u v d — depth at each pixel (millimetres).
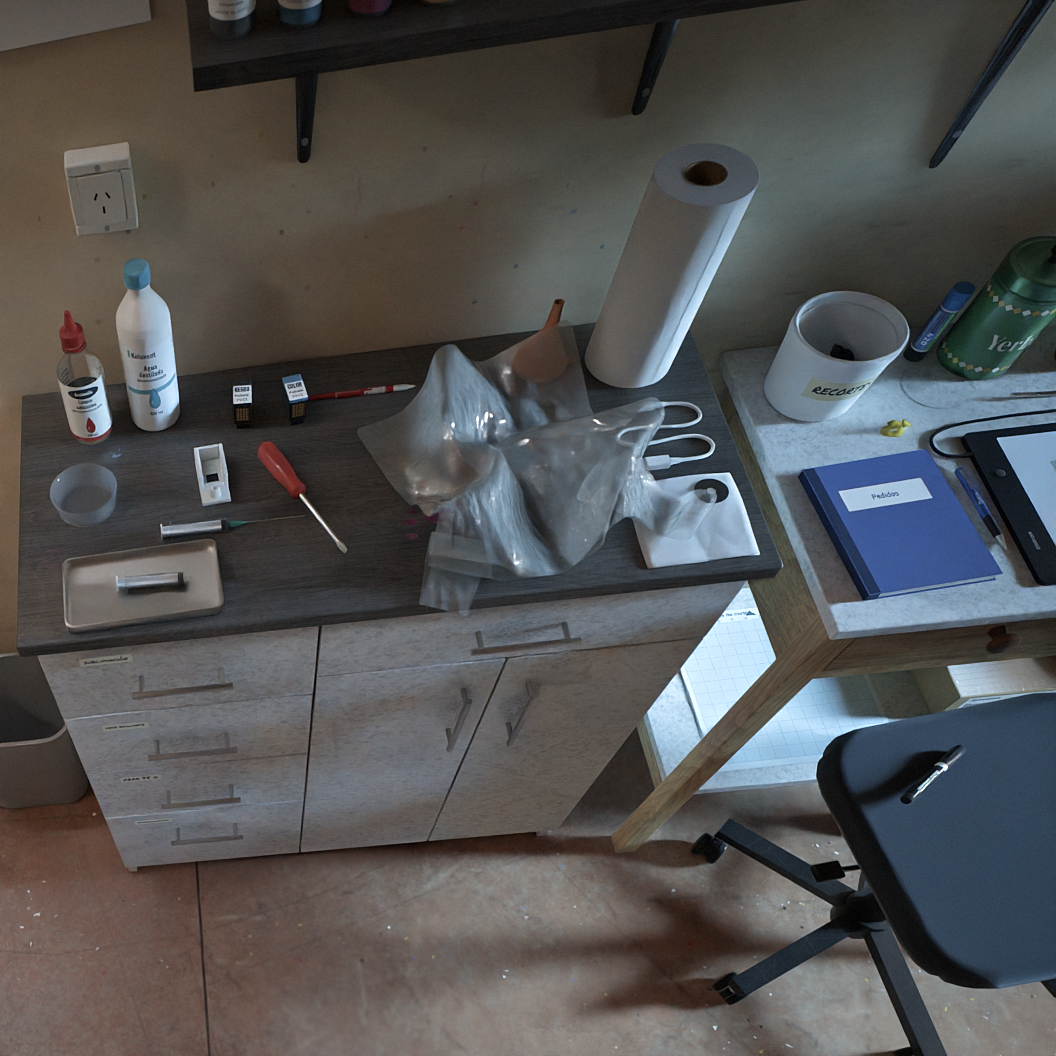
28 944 1820
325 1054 1679
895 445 1132
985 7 879
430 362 1169
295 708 1250
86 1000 1764
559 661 1178
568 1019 1661
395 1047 1672
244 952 1770
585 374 1135
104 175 943
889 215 1065
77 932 1820
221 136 944
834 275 1131
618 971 1685
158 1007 1744
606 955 1699
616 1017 1654
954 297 1101
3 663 1726
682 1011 1647
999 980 1178
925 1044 1494
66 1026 1747
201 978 1758
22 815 1935
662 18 739
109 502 1131
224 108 920
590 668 1198
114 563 1088
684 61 906
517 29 740
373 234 1049
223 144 951
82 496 1139
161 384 1102
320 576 1055
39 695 1824
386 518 1078
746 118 958
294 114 929
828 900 1601
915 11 879
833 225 1072
